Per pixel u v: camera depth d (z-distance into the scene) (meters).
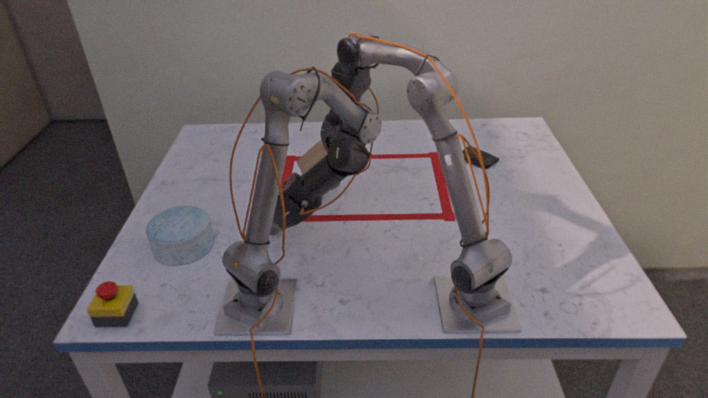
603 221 1.287
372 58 1.022
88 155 3.380
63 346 1.031
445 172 0.960
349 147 1.056
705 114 1.922
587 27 1.742
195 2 1.707
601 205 2.165
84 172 3.207
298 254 1.218
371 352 1.046
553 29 1.746
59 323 2.203
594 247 1.209
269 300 1.055
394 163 1.542
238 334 1.023
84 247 2.612
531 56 1.801
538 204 1.353
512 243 1.228
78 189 3.051
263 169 0.934
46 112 3.730
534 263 1.170
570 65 1.818
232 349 1.031
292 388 1.453
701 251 2.303
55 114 3.770
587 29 1.746
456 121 1.754
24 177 3.178
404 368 1.673
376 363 1.691
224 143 1.674
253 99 1.904
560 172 1.475
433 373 1.654
